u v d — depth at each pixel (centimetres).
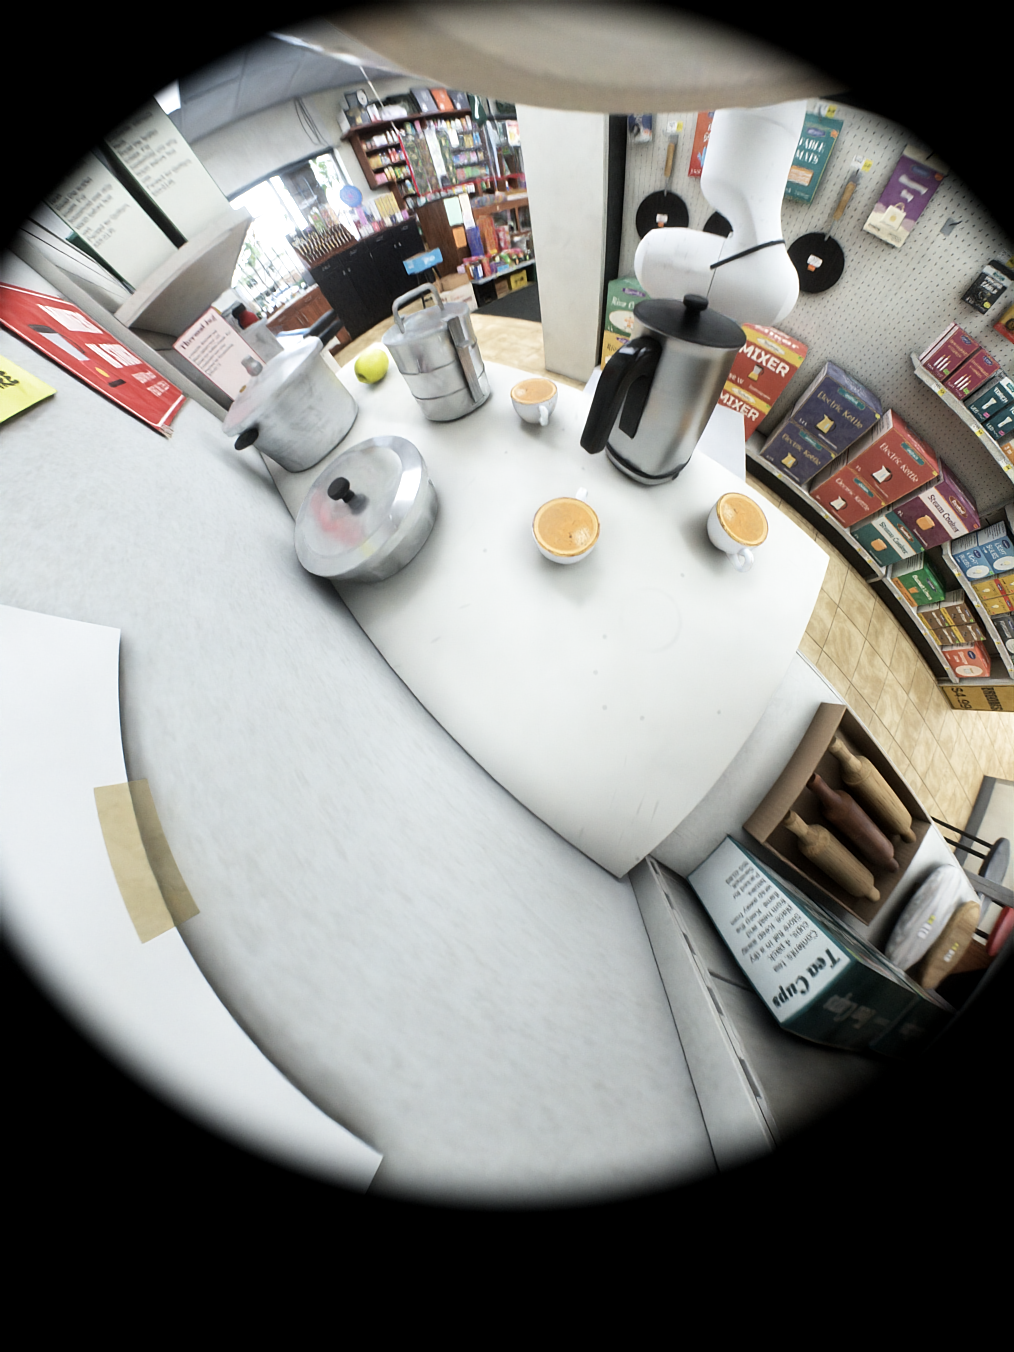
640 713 22.2
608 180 34.4
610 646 24.3
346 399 37.7
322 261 142.0
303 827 7.5
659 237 15.7
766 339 54.0
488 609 27.2
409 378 27.9
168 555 10.2
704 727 20.6
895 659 68.0
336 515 26.2
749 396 78.7
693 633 23.0
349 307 209.4
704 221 35.8
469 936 7.3
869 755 15.8
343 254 149.3
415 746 19.4
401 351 23.5
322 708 14.8
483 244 160.3
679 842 20.7
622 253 66.9
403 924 6.4
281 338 68.0
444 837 12.8
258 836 5.7
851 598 83.6
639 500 27.3
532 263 192.7
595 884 16.0
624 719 22.4
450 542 30.0
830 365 45.8
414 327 22.6
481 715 24.7
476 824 15.8
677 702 21.8
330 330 34.5
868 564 76.8
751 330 55.5
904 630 69.0
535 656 25.3
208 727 7.2
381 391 42.9
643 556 25.8
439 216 120.5
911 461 35.6
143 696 5.1
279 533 29.4
